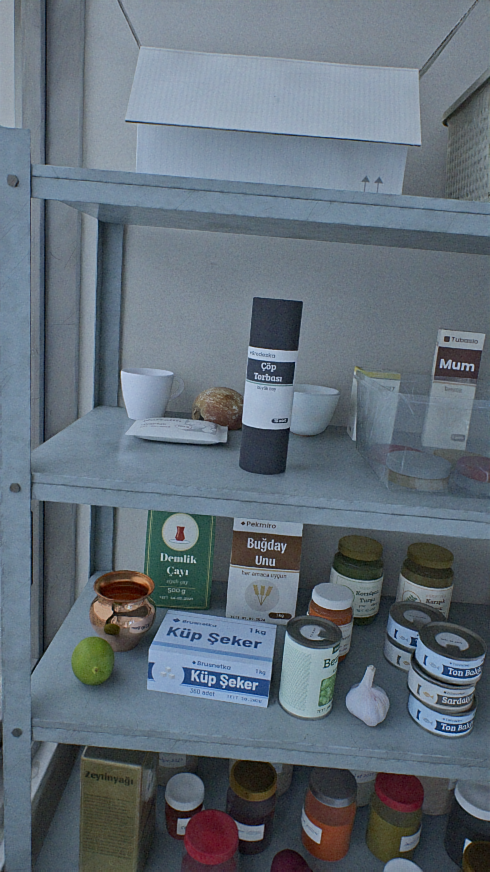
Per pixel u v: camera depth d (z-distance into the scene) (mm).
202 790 983
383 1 924
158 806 1044
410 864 884
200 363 1064
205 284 1031
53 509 1112
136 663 874
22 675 729
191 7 933
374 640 988
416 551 1018
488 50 936
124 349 1061
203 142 670
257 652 819
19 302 624
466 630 824
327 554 1143
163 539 1002
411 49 939
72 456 746
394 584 1154
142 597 865
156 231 1013
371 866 966
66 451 765
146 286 1035
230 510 675
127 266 1028
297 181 676
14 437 659
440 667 766
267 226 854
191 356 1061
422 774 751
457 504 687
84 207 815
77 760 1129
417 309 1032
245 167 675
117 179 596
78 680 826
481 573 1144
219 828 870
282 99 620
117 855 868
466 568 1142
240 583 990
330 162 671
